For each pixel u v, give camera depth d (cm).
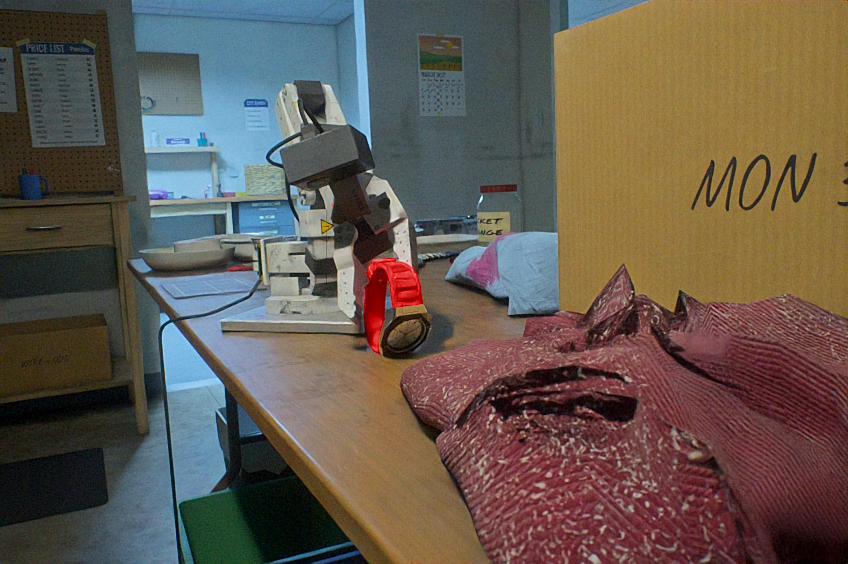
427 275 116.2
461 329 71.0
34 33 296.0
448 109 387.6
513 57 402.4
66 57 301.7
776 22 43.6
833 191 41.4
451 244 153.0
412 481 34.6
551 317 48.0
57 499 218.6
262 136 644.3
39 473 240.5
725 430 26.7
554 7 375.8
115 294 323.8
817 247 42.6
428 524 30.1
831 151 41.3
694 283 51.2
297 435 41.9
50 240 258.0
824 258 42.3
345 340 68.1
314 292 80.9
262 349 65.7
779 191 44.5
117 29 314.0
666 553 22.5
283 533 159.7
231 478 157.9
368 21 363.5
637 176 55.2
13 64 293.7
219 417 177.8
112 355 325.7
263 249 79.3
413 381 44.5
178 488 224.2
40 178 297.8
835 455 26.0
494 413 30.2
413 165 381.9
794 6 42.5
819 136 41.9
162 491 222.5
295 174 59.5
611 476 25.5
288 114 76.4
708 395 28.6
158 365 334.8
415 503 32.2
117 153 313.9
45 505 214.7
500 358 36.1
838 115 40.7
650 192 54.2
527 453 28.2
